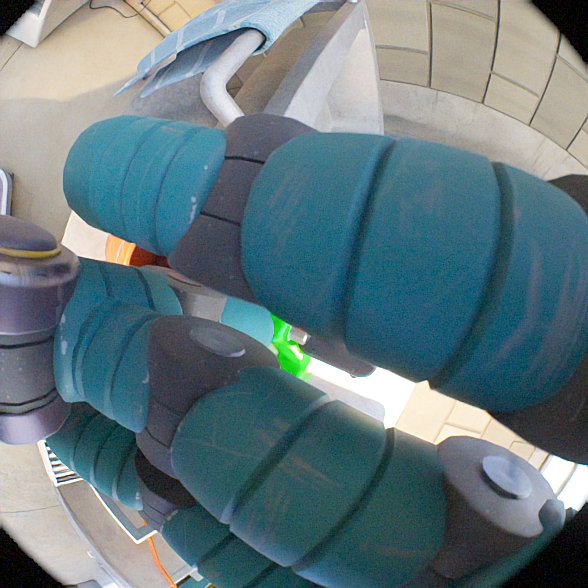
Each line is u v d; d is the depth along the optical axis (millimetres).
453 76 367
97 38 265
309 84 176
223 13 123
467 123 509
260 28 98
